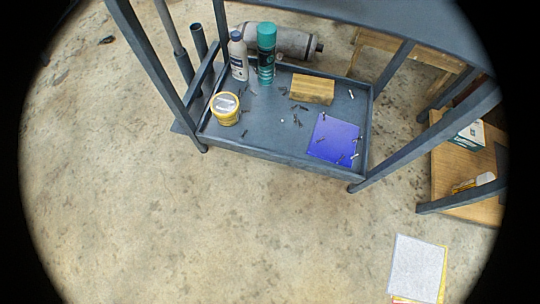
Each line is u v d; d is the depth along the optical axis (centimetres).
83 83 106.5
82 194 84.4
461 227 80.0
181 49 66.3
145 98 102.1
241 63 78.0
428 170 89.3
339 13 23.7
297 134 78.4
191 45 115.2
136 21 36.5
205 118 78.2
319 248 78.1
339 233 80.1
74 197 83.8
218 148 92.5
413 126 97.4
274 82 87.0
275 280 74.1
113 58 112.7
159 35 118.8
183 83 105.3
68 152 91.5
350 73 105.0
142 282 72.9
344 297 71.9
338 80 86.1
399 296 70.8
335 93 85.3
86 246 76.8
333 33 119.5
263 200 84.5
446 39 21.6
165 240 78.7
